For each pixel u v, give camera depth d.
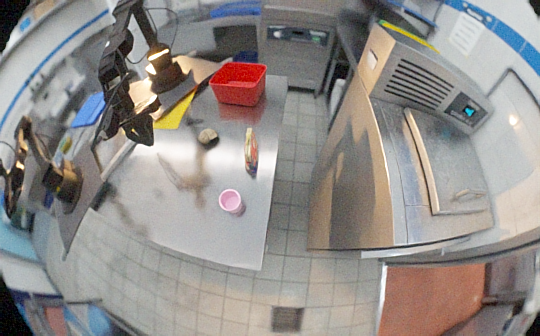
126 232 1.072
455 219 0.284
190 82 0.584
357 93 0.553
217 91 0.506
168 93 0.555
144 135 0.301
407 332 0.715
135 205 0.372
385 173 0.352
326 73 1.867
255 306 0.930
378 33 0.356
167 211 0.375
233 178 0.429
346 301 0.949
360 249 0.433
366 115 0.478
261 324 0.860
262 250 0.351
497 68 0.205
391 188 0.325
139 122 0.276
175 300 0.876
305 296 0.979
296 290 1.001
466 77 0.315
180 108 0.545
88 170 0.377
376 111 0.438
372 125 0.437
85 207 0.314
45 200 0.726
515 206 0.171
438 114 0.435
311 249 0.974
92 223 1.029
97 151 0.447
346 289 0.997
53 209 0.279
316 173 1.176
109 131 0.183
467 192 0.250
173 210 0.378
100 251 0.918
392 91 0.423
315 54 1.374
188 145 0.472
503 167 0.257
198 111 0.539
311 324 0.865
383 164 0.366
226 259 0.336
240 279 1.023
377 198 0.372
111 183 0.393
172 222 0.364
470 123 0.398
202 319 0.833
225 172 0.436
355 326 0.833
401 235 0.275
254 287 1.001
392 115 0.438
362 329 0.811
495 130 0.297
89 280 0.717
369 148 0.448
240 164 0.449
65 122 0.981
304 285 1.020
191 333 0.751
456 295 0.781
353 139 0.577
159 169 0.429
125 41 0.183
